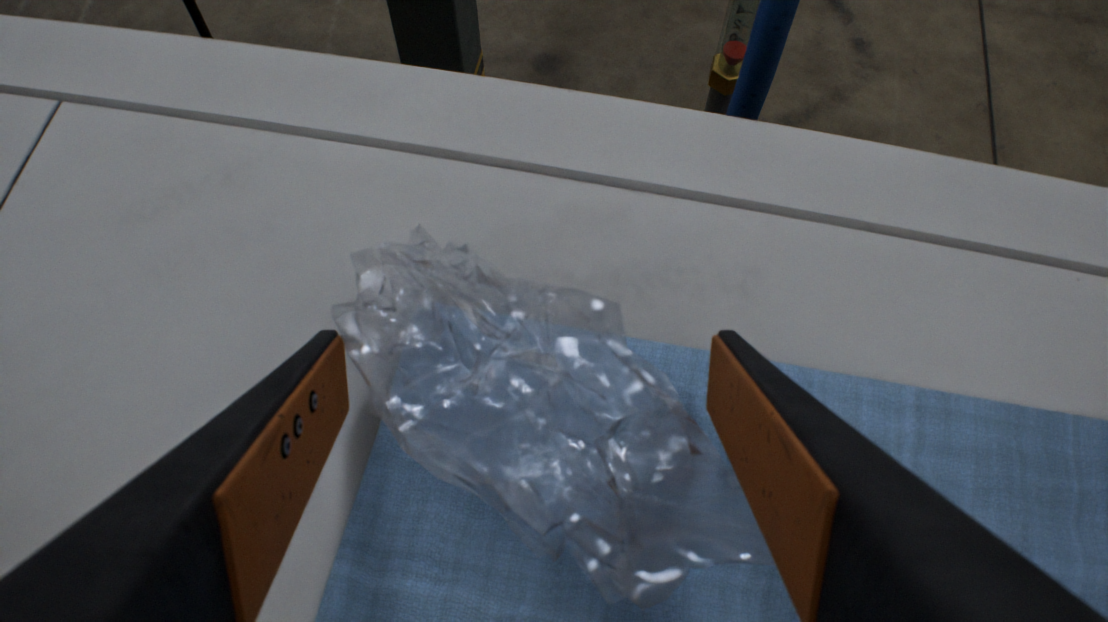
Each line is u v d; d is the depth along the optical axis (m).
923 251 0.181
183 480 0.088
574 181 0.188
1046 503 0.155
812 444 0.101
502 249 0.180
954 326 0.173
